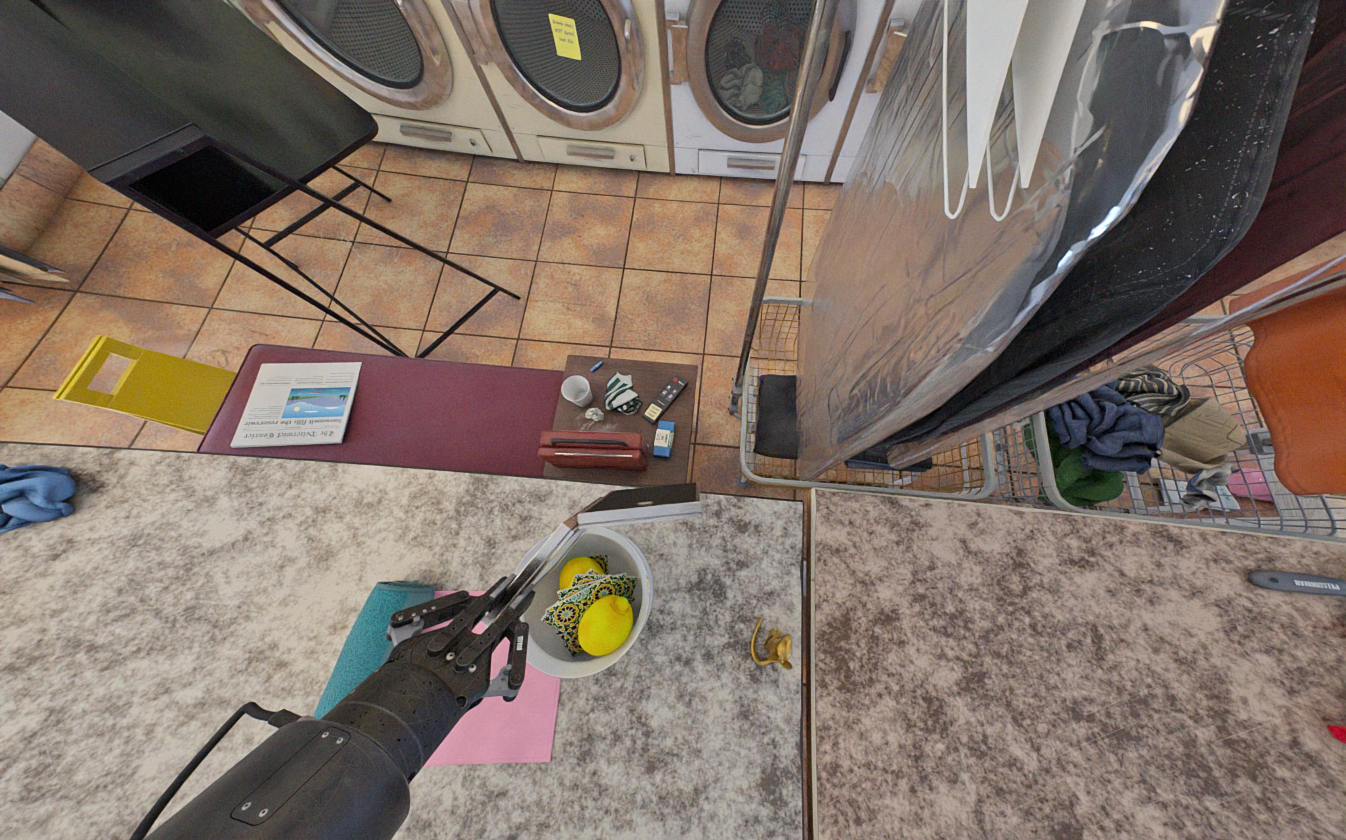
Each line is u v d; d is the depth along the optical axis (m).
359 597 0.761
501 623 0.389
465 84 1.895
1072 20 0.287
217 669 0.736
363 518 0.801
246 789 0.236
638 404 1.217
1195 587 0.766
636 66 1.698
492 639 0.368
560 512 0.801
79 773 0.706
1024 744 0.698
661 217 2.120
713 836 0.660
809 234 2.084
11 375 1.872
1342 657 0.742
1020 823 0.672
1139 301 0.356
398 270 2.031
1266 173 0.310
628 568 0.759
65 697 0.733
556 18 1.607
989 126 0.298
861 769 0.686
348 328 1.941
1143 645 0.740
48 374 1.872
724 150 2.162
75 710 0.728
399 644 0.344
